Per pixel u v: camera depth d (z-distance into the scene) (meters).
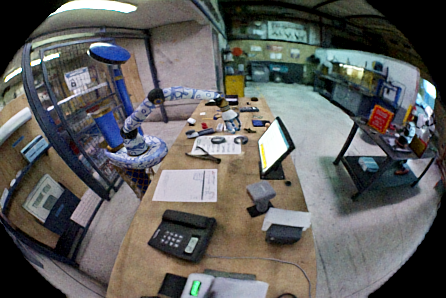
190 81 2.751
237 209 0.586
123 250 0.421
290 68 6.248
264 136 0.733
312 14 3.856
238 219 0.547
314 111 3.577
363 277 0.514
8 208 0.294
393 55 2.757
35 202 0.613
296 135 2.638
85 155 1.261
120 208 1.551
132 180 1.232
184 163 0.843
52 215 0.740
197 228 0.466
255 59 6.202
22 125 0.558
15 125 0.438
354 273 0.625
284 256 0.393
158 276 0.346
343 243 0.978
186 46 2.236
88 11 0.492
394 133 1.125
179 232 0.466
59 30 0.492
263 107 1.468
